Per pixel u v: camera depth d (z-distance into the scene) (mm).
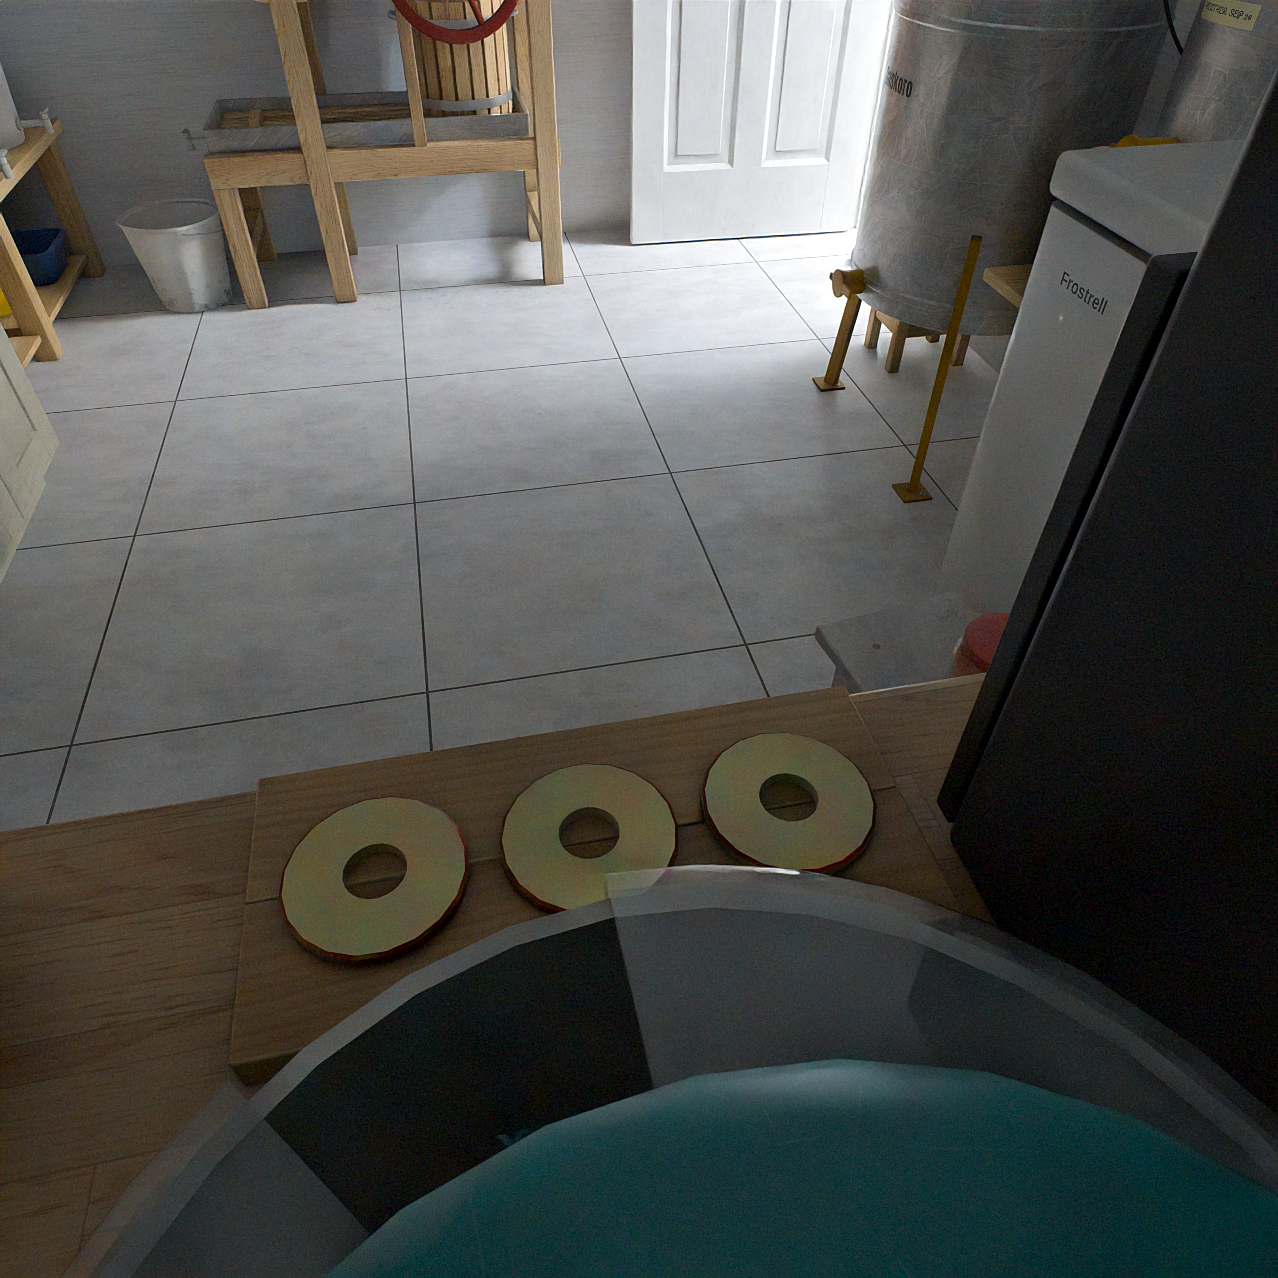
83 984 305
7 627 1747
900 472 2151
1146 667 219
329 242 2706
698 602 1808
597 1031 197
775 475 2140
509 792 342
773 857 315
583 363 2546
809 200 3183
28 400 1919
